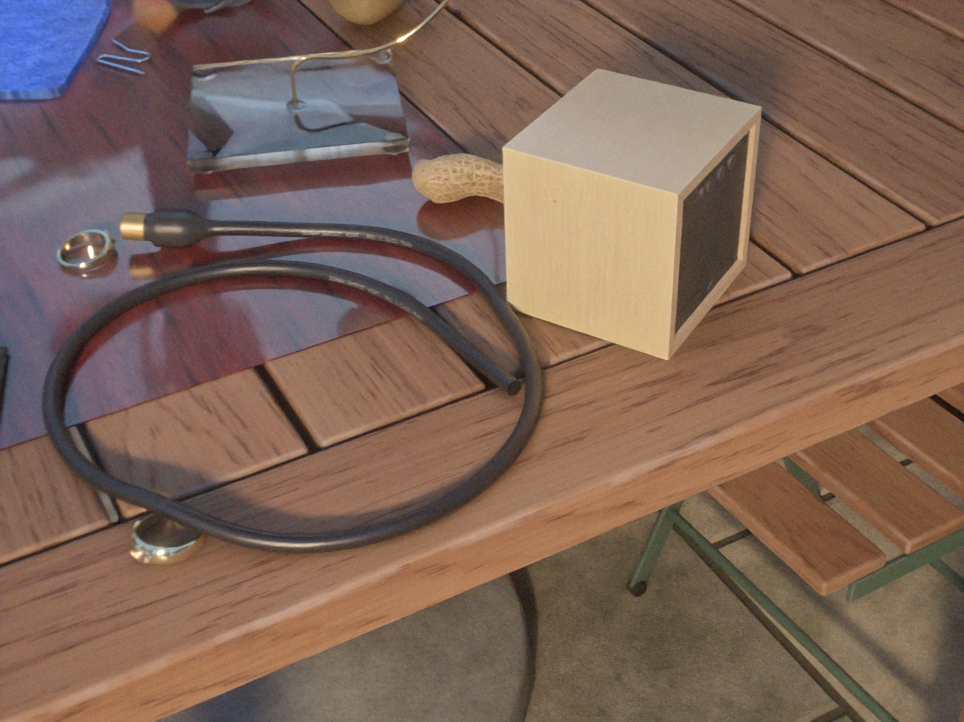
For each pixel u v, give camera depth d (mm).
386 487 402
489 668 1208
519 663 1222
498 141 569
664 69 617
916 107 581
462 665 1207
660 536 1320
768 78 607
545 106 592
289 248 507
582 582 1367
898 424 864
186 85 618
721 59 623
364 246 506
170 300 482
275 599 368
